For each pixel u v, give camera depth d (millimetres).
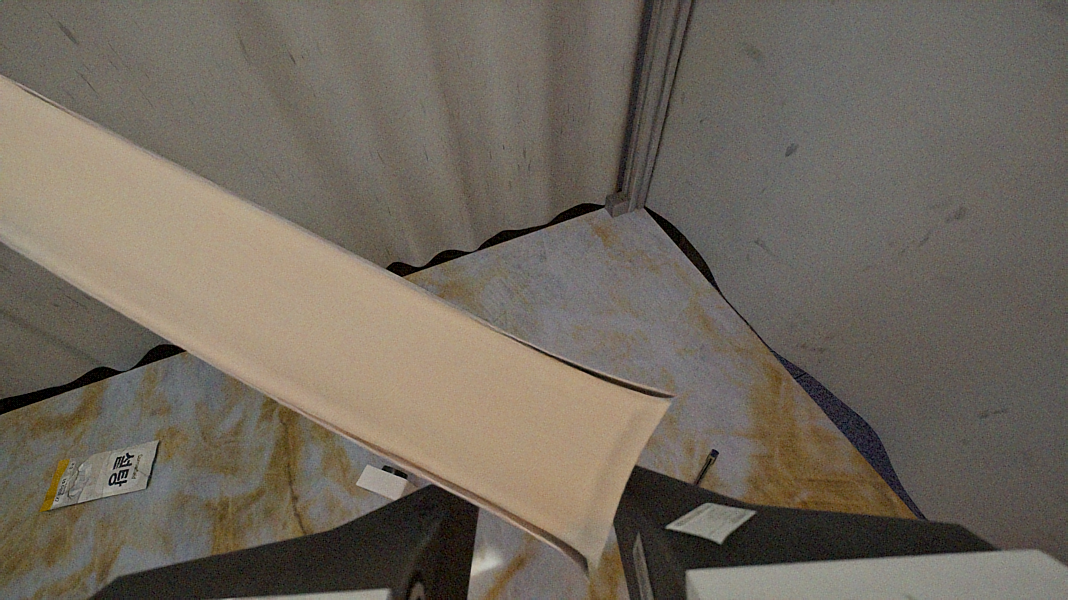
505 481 61
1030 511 349
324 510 454
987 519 382
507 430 62
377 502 457
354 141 476
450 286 622
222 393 533
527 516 61
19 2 300
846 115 366
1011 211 299
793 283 481
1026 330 324
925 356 399
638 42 517
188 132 408
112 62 347
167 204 68
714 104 518
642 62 561
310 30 382
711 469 469
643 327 575
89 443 500
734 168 523
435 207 593
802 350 515
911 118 324
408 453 62
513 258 650
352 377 64
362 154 488
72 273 67
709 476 465
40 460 490
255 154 439
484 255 655
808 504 447
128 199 68
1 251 414
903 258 370
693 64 512
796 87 411
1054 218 282
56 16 314
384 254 630
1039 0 247
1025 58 260
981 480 376
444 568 66
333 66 407
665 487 76
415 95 462
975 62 281
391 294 65
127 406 526
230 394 532
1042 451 328
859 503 446
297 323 65
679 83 541
